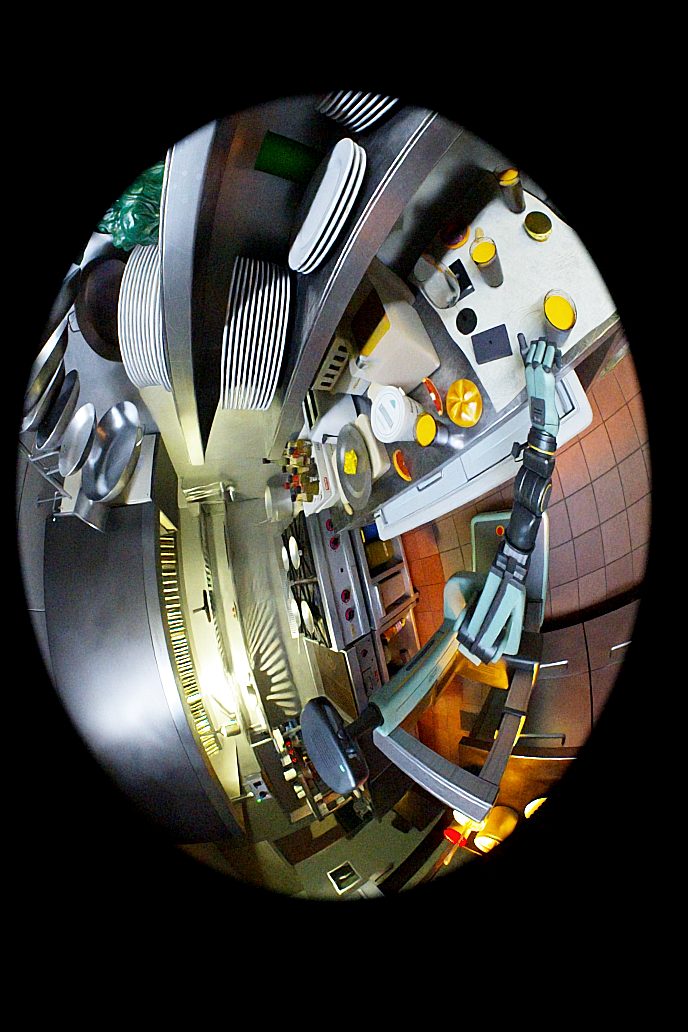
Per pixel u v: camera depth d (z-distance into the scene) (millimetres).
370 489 651
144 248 103
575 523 514
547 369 152
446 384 458
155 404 606
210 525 1601
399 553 1635
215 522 1633
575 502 514
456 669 595
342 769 242
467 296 336
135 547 557
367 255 180
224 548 1612
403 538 1743
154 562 591
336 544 1319
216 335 529
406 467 620
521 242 147
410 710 422
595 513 391
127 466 369
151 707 374
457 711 1126
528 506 249
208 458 1100
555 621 569
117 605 435
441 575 1395
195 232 94
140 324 157
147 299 143
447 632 591
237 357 307
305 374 344
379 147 71
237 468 1329
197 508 1439
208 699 1073
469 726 983
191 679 1083
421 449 562
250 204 234
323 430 757
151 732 320
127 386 451
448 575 1338
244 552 1698
